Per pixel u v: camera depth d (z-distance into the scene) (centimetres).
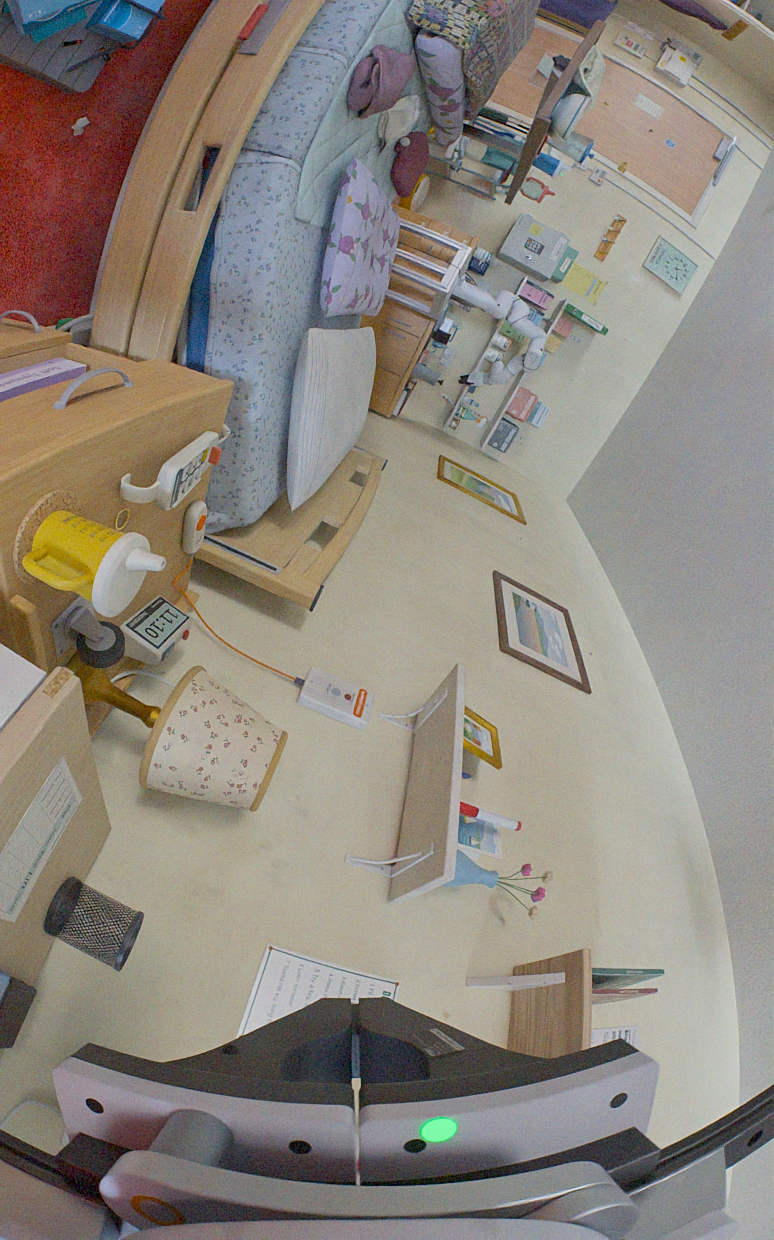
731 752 107.7
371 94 40.8
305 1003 46.0
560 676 126.9
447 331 247.8
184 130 38.5
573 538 248.4
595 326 217.3
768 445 126.1
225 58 28.8
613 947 66.8
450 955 58.2
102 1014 34.7
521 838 80.6
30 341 49.2
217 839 59.4
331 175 60.5
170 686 69.9
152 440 47.0
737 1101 36.3
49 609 40.9
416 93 57.4
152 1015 37.5
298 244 64.5
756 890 75.6
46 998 32.6
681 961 67.3
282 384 83.5
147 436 45.4
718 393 165.3
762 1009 51.3
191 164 43.1
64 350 57.6
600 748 112.1
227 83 32.5
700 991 61.5
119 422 38.8
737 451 145.4
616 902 75.6
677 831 99.2
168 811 59.2
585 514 277.8
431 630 119.1
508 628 135.5
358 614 111.4
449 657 113.8
